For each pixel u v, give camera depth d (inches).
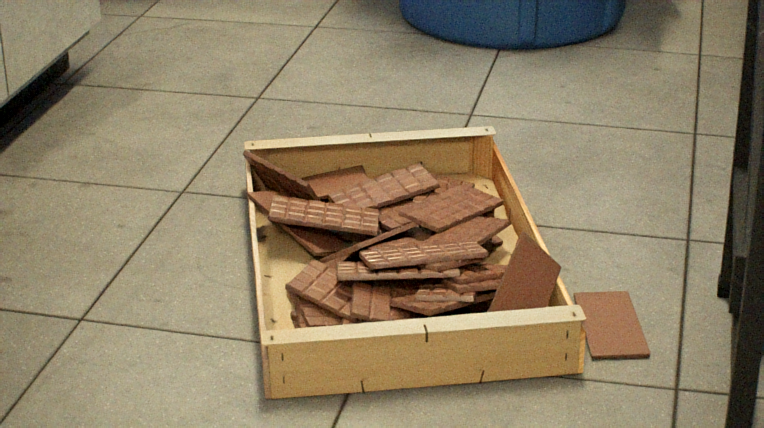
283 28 114.20
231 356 70.19
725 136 94.07
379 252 72.59
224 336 71.94
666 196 85.85
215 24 115.37
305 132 95.12
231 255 79.67
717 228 81.97
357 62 106.96
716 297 74.80
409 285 72.26
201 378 68.41
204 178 88.83
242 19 116.40
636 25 114.25
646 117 96.96
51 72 103.71
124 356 70.21
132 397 66.93
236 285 76.60
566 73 104.55
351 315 68.06
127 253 79.98
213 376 68.57
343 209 80.14
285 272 77.33
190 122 96.99
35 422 65.03
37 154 92.53
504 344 66.86
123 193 87.02
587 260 78.70
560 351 67.47
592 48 109.36
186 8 119.28
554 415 65.31
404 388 67.49
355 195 83.35
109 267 78.51
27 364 69.56
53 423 64.97
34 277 77.53
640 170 89.23
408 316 69.06
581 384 67.59
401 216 81.66
